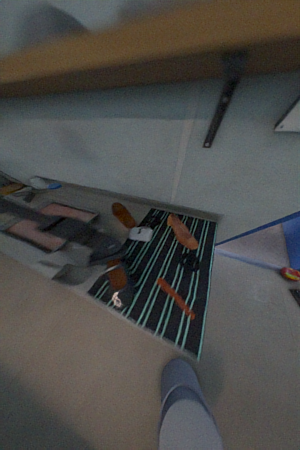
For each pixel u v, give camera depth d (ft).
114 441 1.767
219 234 2.450
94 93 0.890
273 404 1.942
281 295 3.019
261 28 0.231
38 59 0.394
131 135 1.099
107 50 0.324
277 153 0.844
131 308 1.114
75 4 0.573
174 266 1.390
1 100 1.238
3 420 1.913
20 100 1.161
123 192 2.196
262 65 0.426
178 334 0.979
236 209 1.549
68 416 1.921
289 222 4.431
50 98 1.040
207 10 0.232
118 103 0.897
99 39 0.311
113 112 0.968
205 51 0.289
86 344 2.499
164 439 1.402
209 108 0.749
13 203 0.687
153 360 2.315
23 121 1.407
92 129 1.184
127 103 0.877
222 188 1.307
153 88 0.753
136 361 2.312
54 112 1.154
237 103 0.689
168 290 1.152
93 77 0.496
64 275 1.336
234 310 2.831
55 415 1.931
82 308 2.949
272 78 0.575
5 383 2.172
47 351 2.443
